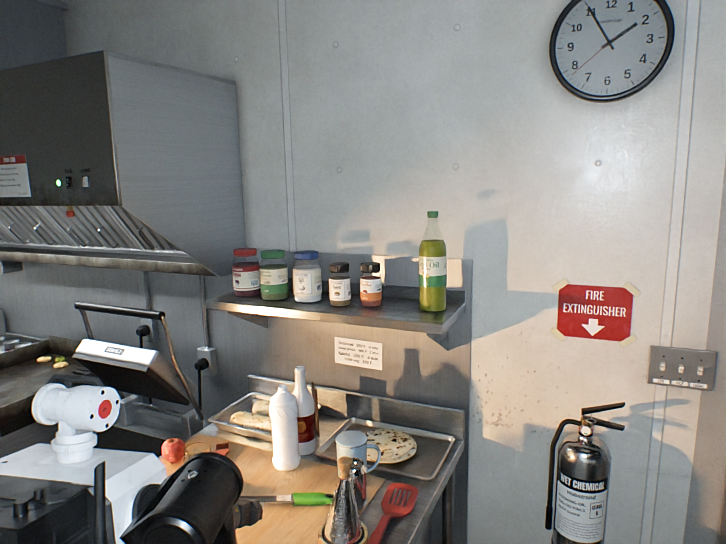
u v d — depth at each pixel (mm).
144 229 1918
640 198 1389
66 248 2237
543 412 1606
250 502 1187
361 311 1564
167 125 1582
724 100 1271
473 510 1770
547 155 1469
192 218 1704
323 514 1324
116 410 793
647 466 1504
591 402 1540
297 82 1759
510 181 1524
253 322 1905
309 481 1471
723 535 1442
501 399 1657
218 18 1845
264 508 1353
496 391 1659
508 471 1690
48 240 2249
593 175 1428
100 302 2382
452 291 1648
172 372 1783
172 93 1592
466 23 1496
